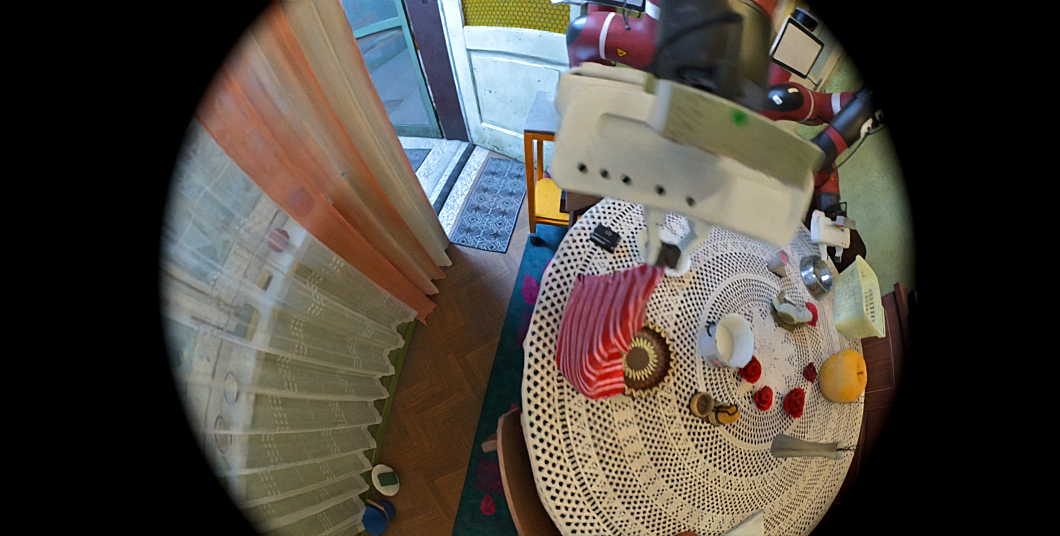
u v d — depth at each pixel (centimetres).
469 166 168.5
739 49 6.0
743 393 38.7
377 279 80.4
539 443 36.5
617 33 42.0
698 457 34.5
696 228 16.3
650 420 38.5
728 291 48.2
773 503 26.6
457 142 180.0
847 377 27.3
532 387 40.6
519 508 31.3
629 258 51.5
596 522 30.6
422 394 108.3
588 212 58.7
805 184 7.8
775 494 27.5
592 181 16.0
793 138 6.8
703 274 49.9
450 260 137.7
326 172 46.9
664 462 34.8
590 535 29.1
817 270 48.8
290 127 33.0
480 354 116.9
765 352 41.7
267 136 27.1
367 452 85.6
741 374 39.1
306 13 21.0
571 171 16.0
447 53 113.4
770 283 48.7
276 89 24.8
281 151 31.7
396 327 107.5
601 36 44.0
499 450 34.3
